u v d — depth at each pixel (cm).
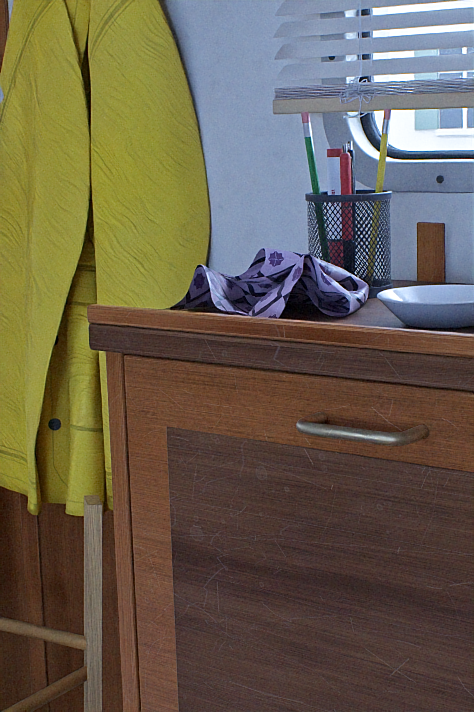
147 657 122.1
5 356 167.7
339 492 105.8
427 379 98.1
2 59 172.6
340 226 130.7
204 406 113.2
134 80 152.3
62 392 165.6
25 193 163.2
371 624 105.8
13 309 166.5
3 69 163.4
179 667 119.5
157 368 115.8
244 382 110.2
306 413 106.8
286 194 149.2
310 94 139.0
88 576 150.8
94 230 155.1
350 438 99.8
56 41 155.7
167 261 154.3
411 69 132.0
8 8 171.2
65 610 182.2
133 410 118.4
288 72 141.4
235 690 115.8
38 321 158.7
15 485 170.0
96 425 159.0
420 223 138.9
